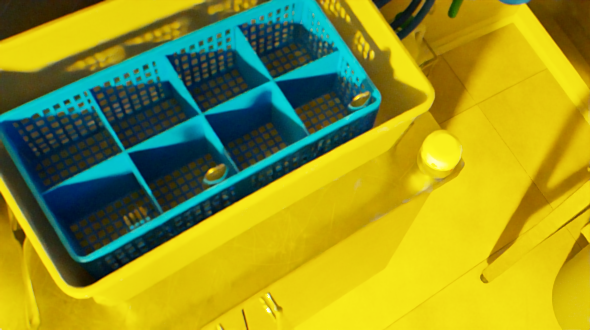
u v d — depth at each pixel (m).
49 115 0.689
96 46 0.741
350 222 0.934
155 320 0.785
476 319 1.921
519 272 2.021
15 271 0.726
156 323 0.785
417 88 0.876
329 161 0.782
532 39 2.278
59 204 0.689
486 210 2.032
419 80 0.863
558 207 1.420
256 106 0.827
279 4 0.823
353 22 0.903
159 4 0.761
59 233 0.634
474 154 2.068
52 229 0.689
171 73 0.762
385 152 0.986
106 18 0.718
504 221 2.047
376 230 1.171
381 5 1.470
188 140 0.779
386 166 0.981
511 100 2.183
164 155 0.767
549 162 2.177
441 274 1.914
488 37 2.216
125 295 0.744
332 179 0.923
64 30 0.686
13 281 0.722
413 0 1.456
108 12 0.713
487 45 2.205
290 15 0.866
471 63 2.158
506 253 1.729
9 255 0.727
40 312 0.727
